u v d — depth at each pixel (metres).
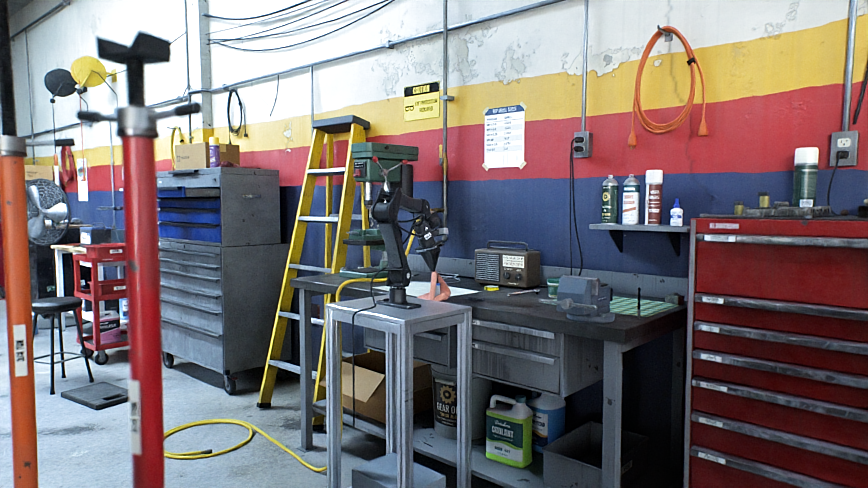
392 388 2.492
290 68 4.088
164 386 4.151
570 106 2.699
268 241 4.106
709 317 1.770
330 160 3.835
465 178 3.138
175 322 4.307
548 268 2.779
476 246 3.112
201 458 2.992
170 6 5.330
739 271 1.708
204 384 4.189
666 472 2.359
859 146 1.995
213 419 3.476
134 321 0.947
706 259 1.767
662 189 2.437
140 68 0.935
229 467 2.889
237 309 3.930
